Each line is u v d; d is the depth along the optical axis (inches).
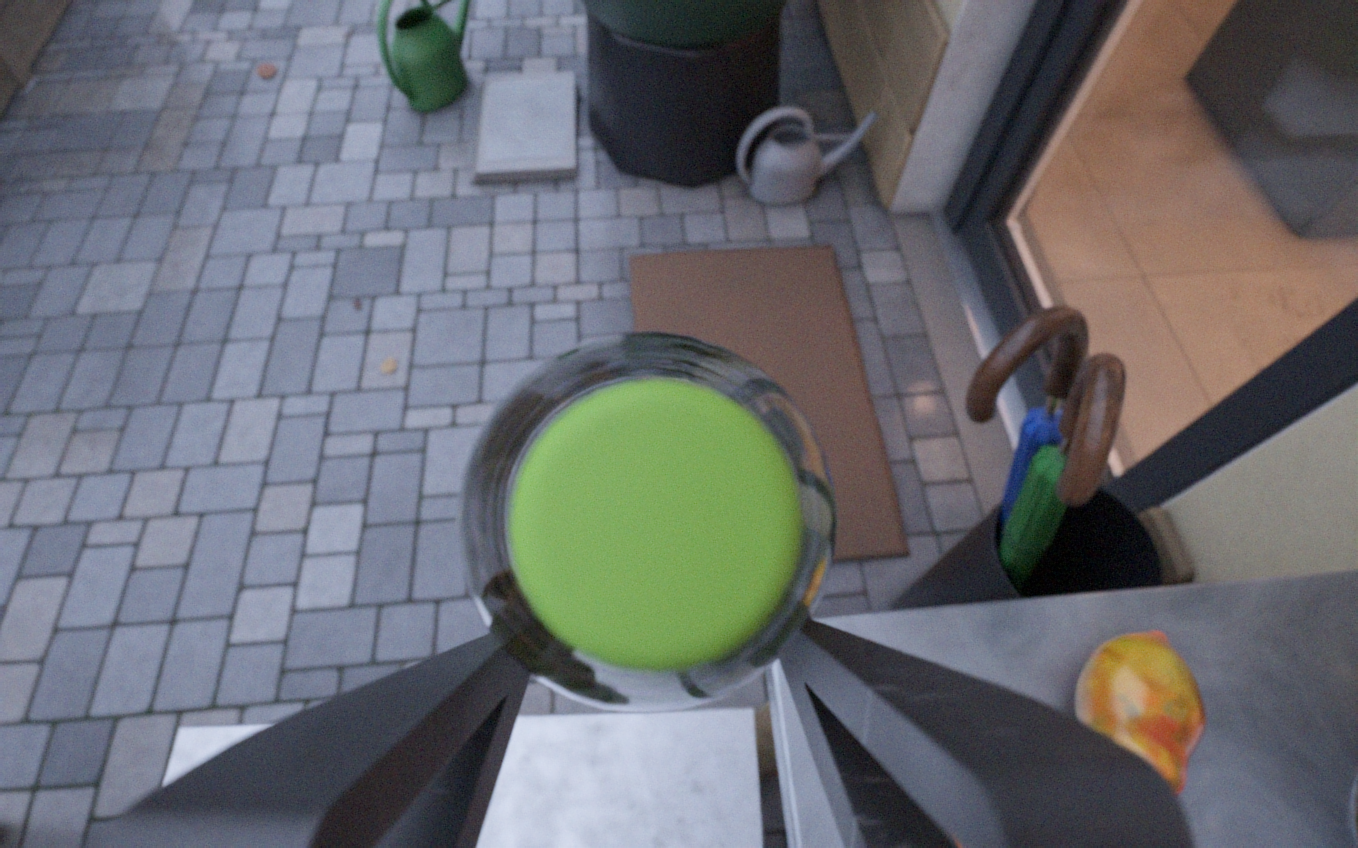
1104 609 17.64
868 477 53.82
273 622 48.31
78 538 51.11
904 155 61.91
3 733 44.60
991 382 20.40
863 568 50.75
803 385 57.85
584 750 21.26
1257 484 28.35
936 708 3.38
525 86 74.83
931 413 57.10
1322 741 16.16
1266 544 28.12
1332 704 16.56
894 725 3.42
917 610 17.60
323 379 58.08
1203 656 17.09
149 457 54.39
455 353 59.51
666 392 2.60
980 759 2.84
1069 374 22.64
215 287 62.78
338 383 57.90
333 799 2.62
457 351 59.61
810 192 68.37
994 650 17.12
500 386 57.91
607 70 63.46
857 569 50.65
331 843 2.59
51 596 49.01
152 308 61.53
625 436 2.55
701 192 69.26
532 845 20.03
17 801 42.69
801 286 63.02
